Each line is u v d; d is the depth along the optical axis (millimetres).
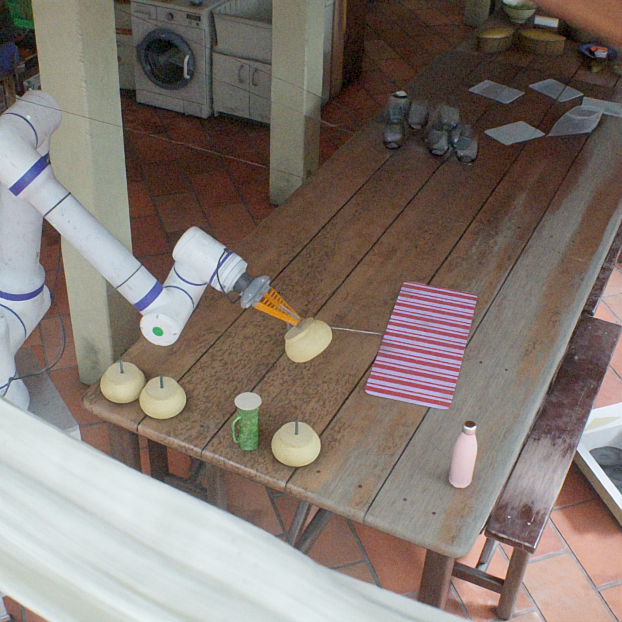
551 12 5420
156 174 5317
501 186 3717
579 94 4458
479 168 3826
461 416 2672
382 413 2675
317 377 2787
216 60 5668
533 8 5258
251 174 5344
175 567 957
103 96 3176
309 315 3022
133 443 2821
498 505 2862
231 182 5267
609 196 3687
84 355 3812
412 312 3044
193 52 5629
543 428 3134
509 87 4482
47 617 1042
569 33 5067
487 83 4510
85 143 3196
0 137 2203
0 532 1115
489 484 2469
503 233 3443
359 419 2653
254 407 2456
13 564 1086
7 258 2558
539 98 4397
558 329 3001
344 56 6158
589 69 4738
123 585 983
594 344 3495
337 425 2632
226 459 2518
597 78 4664
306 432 2503
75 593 1055
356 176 3739
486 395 2745
